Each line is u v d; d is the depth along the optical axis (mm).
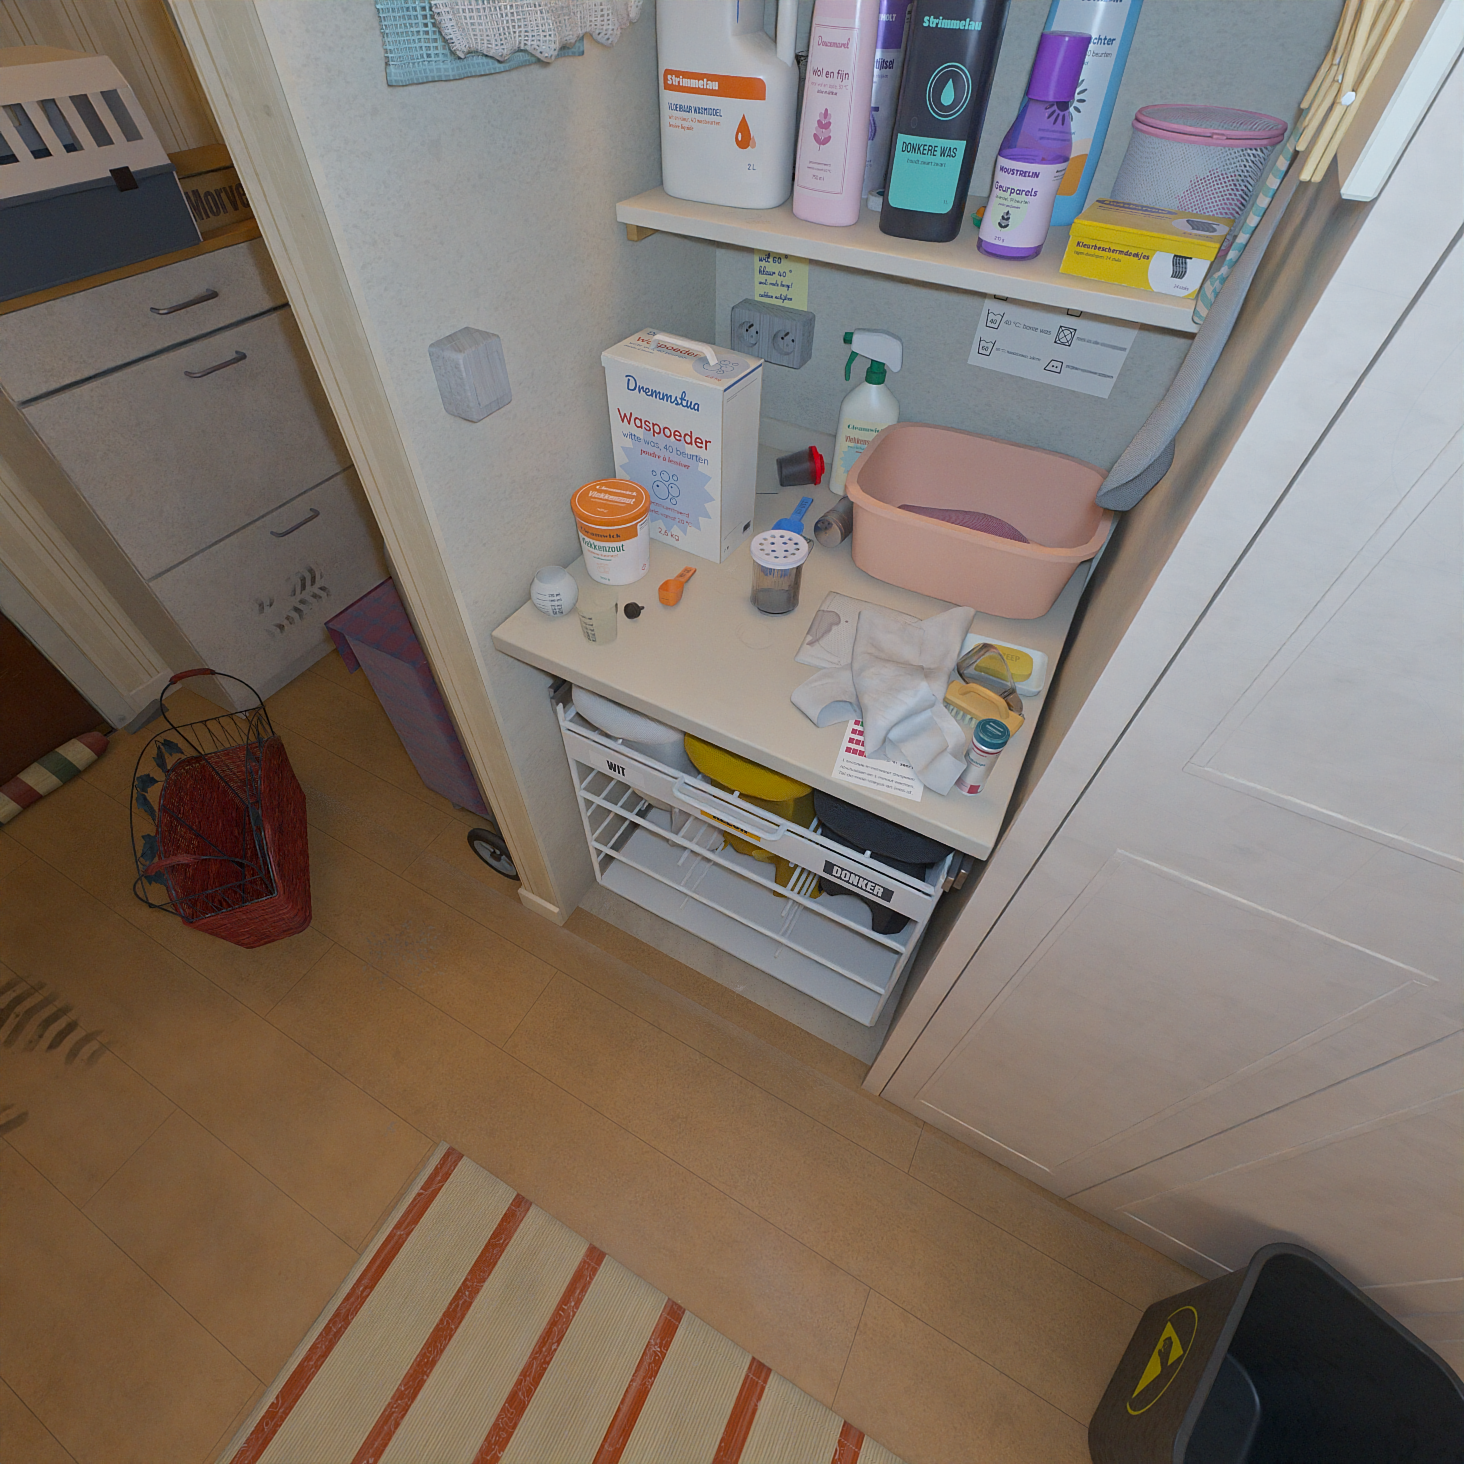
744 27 793
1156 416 563
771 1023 1517
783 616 1031
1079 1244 1276
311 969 1574
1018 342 1049
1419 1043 651
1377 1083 712
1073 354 1026
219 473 1716
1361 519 410
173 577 1712
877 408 1119
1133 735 579
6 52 1293
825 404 1257
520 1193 1310
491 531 953
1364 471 395
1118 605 707
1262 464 416
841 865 1075
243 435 1731
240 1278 1222
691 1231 1278
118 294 1423
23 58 1254
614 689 938
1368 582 429
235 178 1563
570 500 1079
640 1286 1222
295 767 1934
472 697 1109
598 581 1071
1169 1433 890
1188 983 749
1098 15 737
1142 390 1016
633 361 949
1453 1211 788
